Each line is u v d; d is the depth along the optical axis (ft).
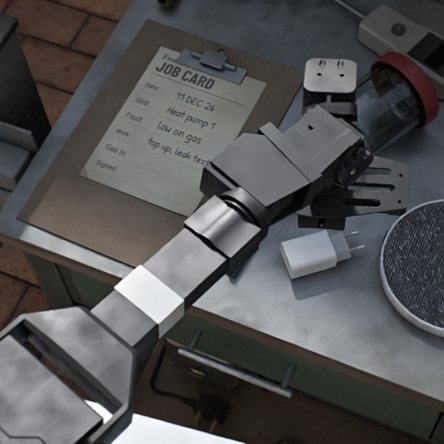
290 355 3.603
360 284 3.441
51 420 1.958
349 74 2.800
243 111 3.821
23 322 2.107
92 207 3.642
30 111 3.936
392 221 3.559
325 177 2.423
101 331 2.088
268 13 4.077
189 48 3.994
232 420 5.444
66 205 3.652
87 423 1.963
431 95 3.520
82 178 3.708
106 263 3.533
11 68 3.675
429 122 3.620
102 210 3.633
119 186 3.678
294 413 5.446
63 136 3.821
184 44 4.006
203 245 2.249
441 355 3.295
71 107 3.888
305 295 3.430
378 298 3.410
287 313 3.400
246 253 2.288
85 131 3.815
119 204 3.643
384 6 3.920
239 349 3.783
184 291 2.176
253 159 2.352
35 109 3.972
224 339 3.758
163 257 2.226
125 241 3.563
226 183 2.318
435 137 3.730
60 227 3.606
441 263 3.431
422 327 3.329
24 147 3.800
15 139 3.772
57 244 3.583
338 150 2.399
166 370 5.611
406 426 3.732
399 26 3.851
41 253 3.646
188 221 2.274
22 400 1.979
